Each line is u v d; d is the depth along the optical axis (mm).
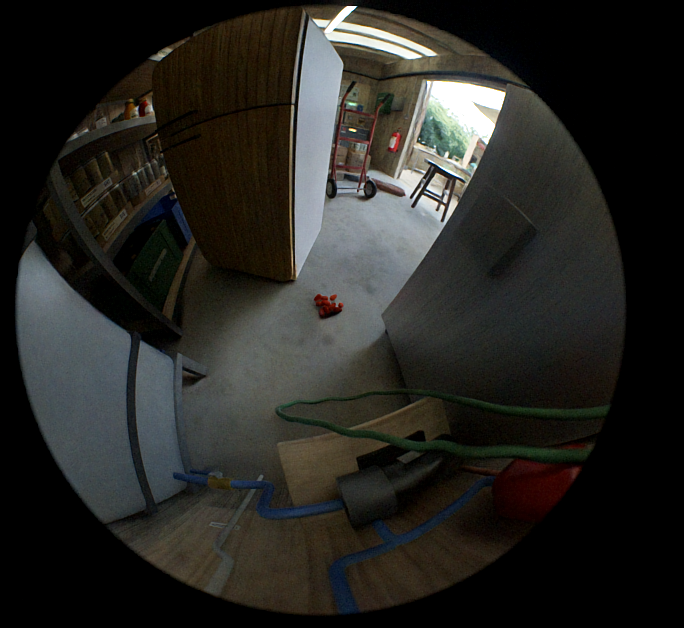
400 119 1404
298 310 766
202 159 324
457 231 226
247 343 665
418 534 56
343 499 149
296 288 826
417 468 165
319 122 367
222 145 291
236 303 753
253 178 391
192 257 788
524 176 80
